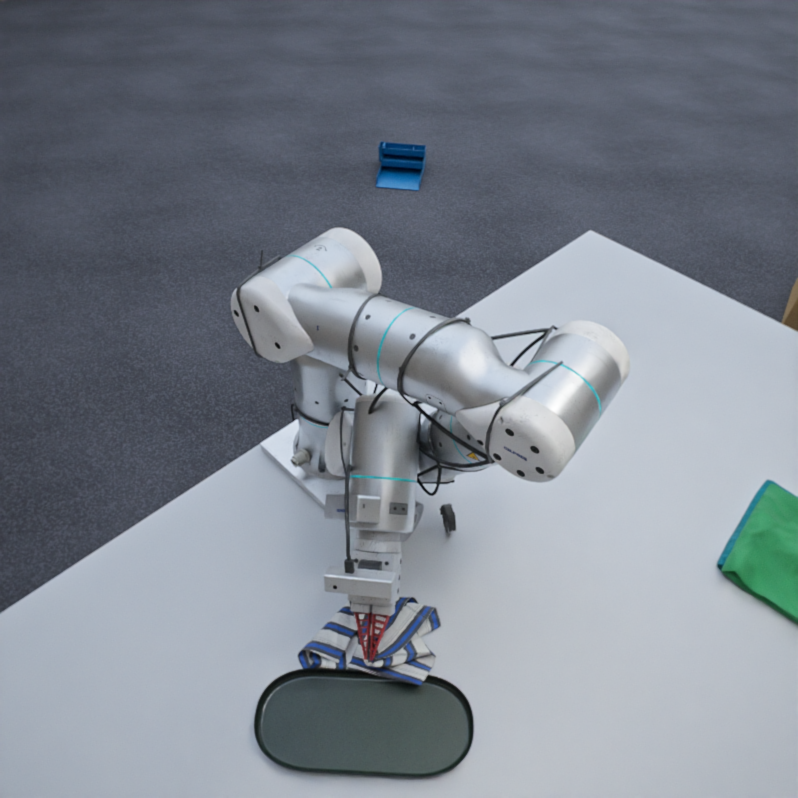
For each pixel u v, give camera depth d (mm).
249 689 901
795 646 950
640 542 1075
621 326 1466
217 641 949
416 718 875
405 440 890
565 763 839
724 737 861
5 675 904
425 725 868
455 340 698
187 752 842
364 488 876
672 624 975
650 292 1557
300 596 1001
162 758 836
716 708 888
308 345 815
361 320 760
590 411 664
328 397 1009
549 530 1090
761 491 1135
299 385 1015
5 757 829
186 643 946
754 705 890
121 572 1024
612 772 831
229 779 820
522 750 850
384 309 759
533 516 1109
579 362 676
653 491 1148
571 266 1627
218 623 968
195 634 955
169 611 980
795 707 887
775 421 1269
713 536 1084
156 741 850
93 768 824
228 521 1094
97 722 865
